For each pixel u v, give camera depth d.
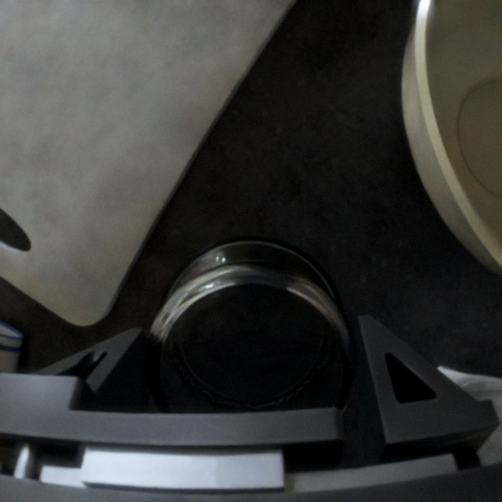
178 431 0.075
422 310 0.235
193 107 0.220
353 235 0.233
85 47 0.218
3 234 0.230
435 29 0.190
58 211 0.220
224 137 0.231
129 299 0.232
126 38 0.219
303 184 0.233
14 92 0.218
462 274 0.235
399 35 0.232
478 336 0.236
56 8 0.217
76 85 0.219
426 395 0.107
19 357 0.225
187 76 0.220
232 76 0.220
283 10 0.220
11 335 0.225
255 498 0.064
